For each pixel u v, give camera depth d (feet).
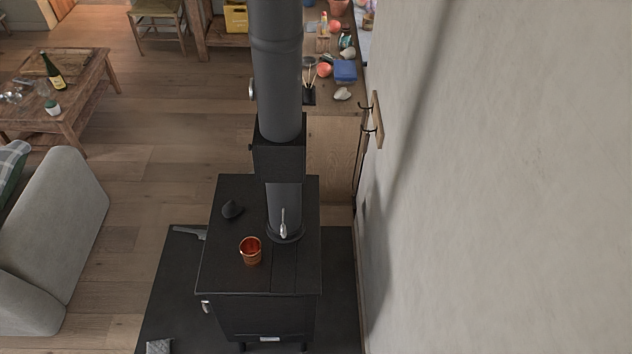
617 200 1.361
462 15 2.756
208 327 6.728
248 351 6.487
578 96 1.568
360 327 6.829
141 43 12.770
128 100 10.784
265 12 2.677
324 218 8.354
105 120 10.206
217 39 11.661
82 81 9.061
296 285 4.581
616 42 1.370
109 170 9.056
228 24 11.698
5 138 8.719
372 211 6.299
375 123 5.778
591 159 1.492
